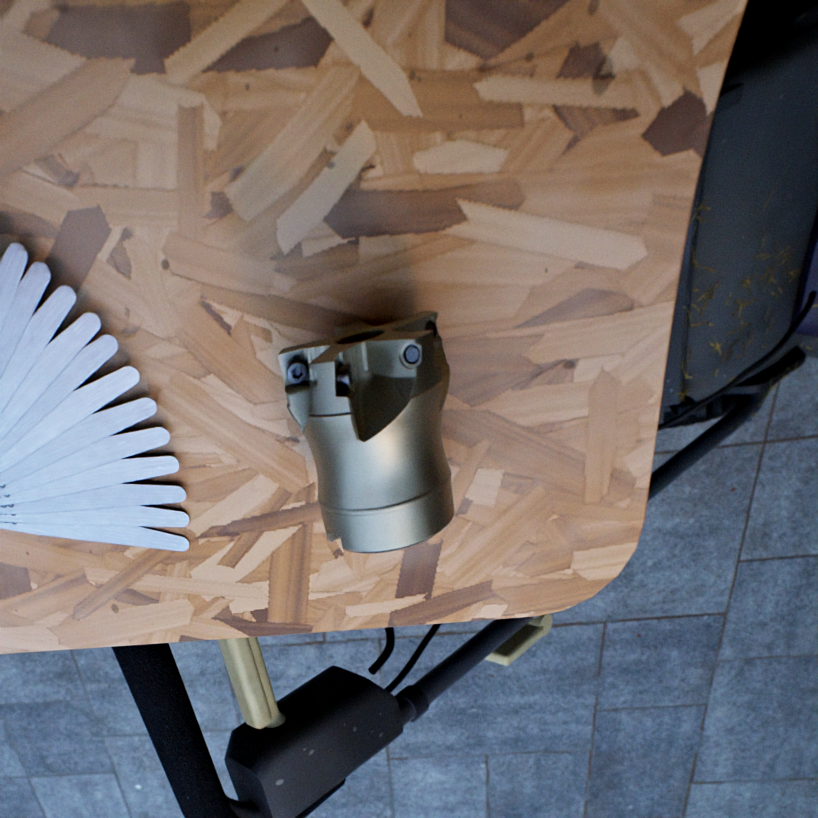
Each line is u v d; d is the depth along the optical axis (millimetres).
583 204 214
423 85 202
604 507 263
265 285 231
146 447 258
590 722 1501
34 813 1775
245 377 247
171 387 251
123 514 275
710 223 758
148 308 238
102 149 215
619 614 1361
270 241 225
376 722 573
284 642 1449
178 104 208
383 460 215
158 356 245
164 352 245
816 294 829
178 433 259
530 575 279
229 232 224
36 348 241
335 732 543
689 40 197
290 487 267
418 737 1557
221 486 269
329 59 201
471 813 1667
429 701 643
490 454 255
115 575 293
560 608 286
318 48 200
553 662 1428
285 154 212
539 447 253
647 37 197
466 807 1658
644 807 1618
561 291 226
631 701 1466
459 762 1586
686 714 1473
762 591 1315
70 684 1548
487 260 223
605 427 247
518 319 231
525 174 211
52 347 240
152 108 209
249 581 289
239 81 205
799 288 842
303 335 238
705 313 801
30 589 299
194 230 224
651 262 221
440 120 206
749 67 713
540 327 232
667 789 1584
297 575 286
